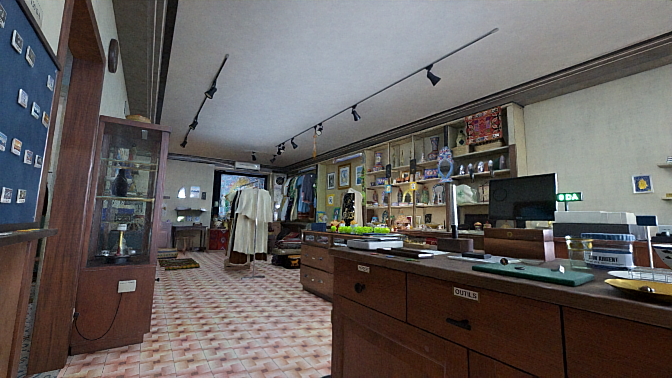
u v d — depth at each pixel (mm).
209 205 8971
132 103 4362
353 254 1015
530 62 3315
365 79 3798
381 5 2484
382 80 3815
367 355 934
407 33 2848
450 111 4771
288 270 5590
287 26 2782
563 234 2074
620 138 3267
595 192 3408
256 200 4979
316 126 5654
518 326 573
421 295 775
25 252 1102
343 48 3120
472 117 4454
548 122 3880
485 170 4334
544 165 3875
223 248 8293
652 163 3041
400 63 3394
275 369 1923
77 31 1761
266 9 2561
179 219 8471
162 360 2010
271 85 4026
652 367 421
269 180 10231
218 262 6391
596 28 2718
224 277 4817
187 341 2324
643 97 3141
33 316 2297
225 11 2596
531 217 2425
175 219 8419
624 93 3272
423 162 5241
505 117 4352
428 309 753
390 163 5979
